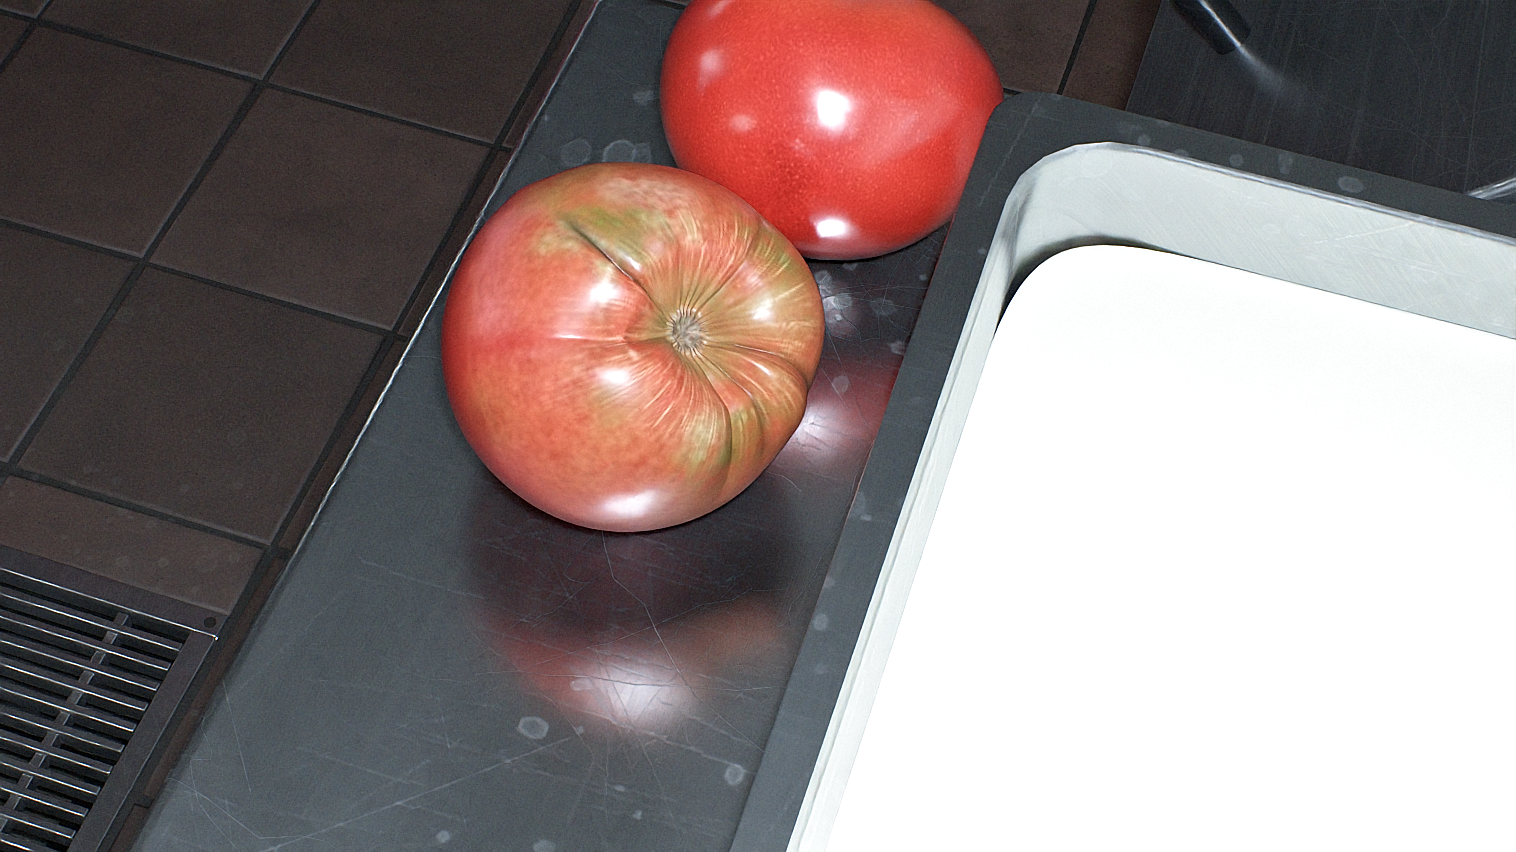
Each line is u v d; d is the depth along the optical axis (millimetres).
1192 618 535
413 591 572
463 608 569
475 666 559
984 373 575
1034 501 553
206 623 1575
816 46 577
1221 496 556
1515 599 541
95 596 1585
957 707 518
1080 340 583
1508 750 517
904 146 581
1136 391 574
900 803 504
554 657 562
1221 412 571
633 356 520
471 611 569
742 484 555
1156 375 578
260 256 1774
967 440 562
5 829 1489
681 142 601
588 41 689
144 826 532
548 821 535
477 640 564
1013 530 548
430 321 623
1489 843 503
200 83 1880
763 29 581
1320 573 544
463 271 545
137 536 1616
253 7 1935
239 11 1932
